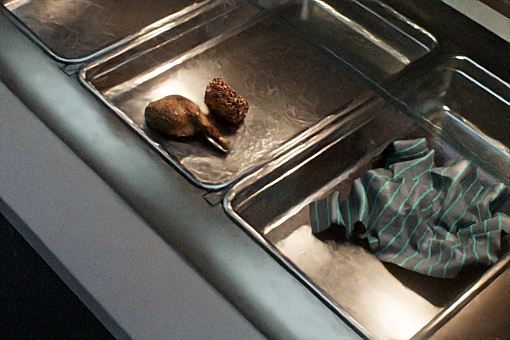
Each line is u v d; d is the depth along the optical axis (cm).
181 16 141.4
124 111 134.3
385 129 136.9
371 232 124.8
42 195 114.2
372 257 122.9
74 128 122.5
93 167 117.8
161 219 112.4
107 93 136.1
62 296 120.4
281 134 133.5
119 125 123.6
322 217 125.4
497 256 119.4
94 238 110.0
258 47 147.5
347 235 124.4
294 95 139.9
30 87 127.5
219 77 141.4
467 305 106.9
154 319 102.5
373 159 133.1
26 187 114.9
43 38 150.1
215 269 107.7
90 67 131.5
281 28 151.5
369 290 119.0
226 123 134.2
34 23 152.7
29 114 124.3
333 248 123.5
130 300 104.1
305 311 104.4
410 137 140.3
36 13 154.7
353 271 121.0
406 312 117.0
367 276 120.6
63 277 108.9
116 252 108.8
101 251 108.7
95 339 118.1
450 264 117.1
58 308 124.6
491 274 110.1
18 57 131.9
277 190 123.1
